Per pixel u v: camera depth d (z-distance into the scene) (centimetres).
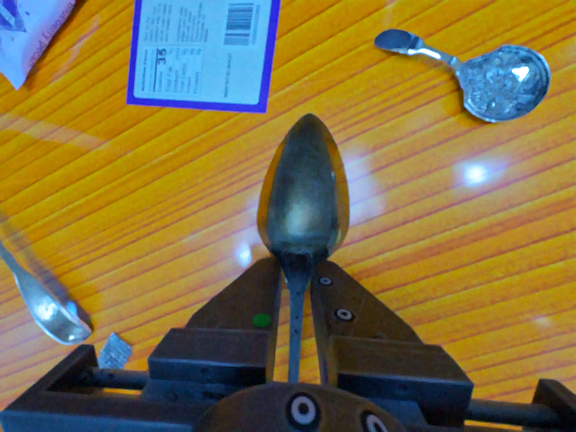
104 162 17.9
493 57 12.4
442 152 13.3
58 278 19.0
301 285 13.2
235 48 15.3
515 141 12.6
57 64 18.5
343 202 12.2
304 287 13.1
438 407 5.7
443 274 13.4
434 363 6.0
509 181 12.7
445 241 13.4
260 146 15.4
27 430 5.4
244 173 15.7
